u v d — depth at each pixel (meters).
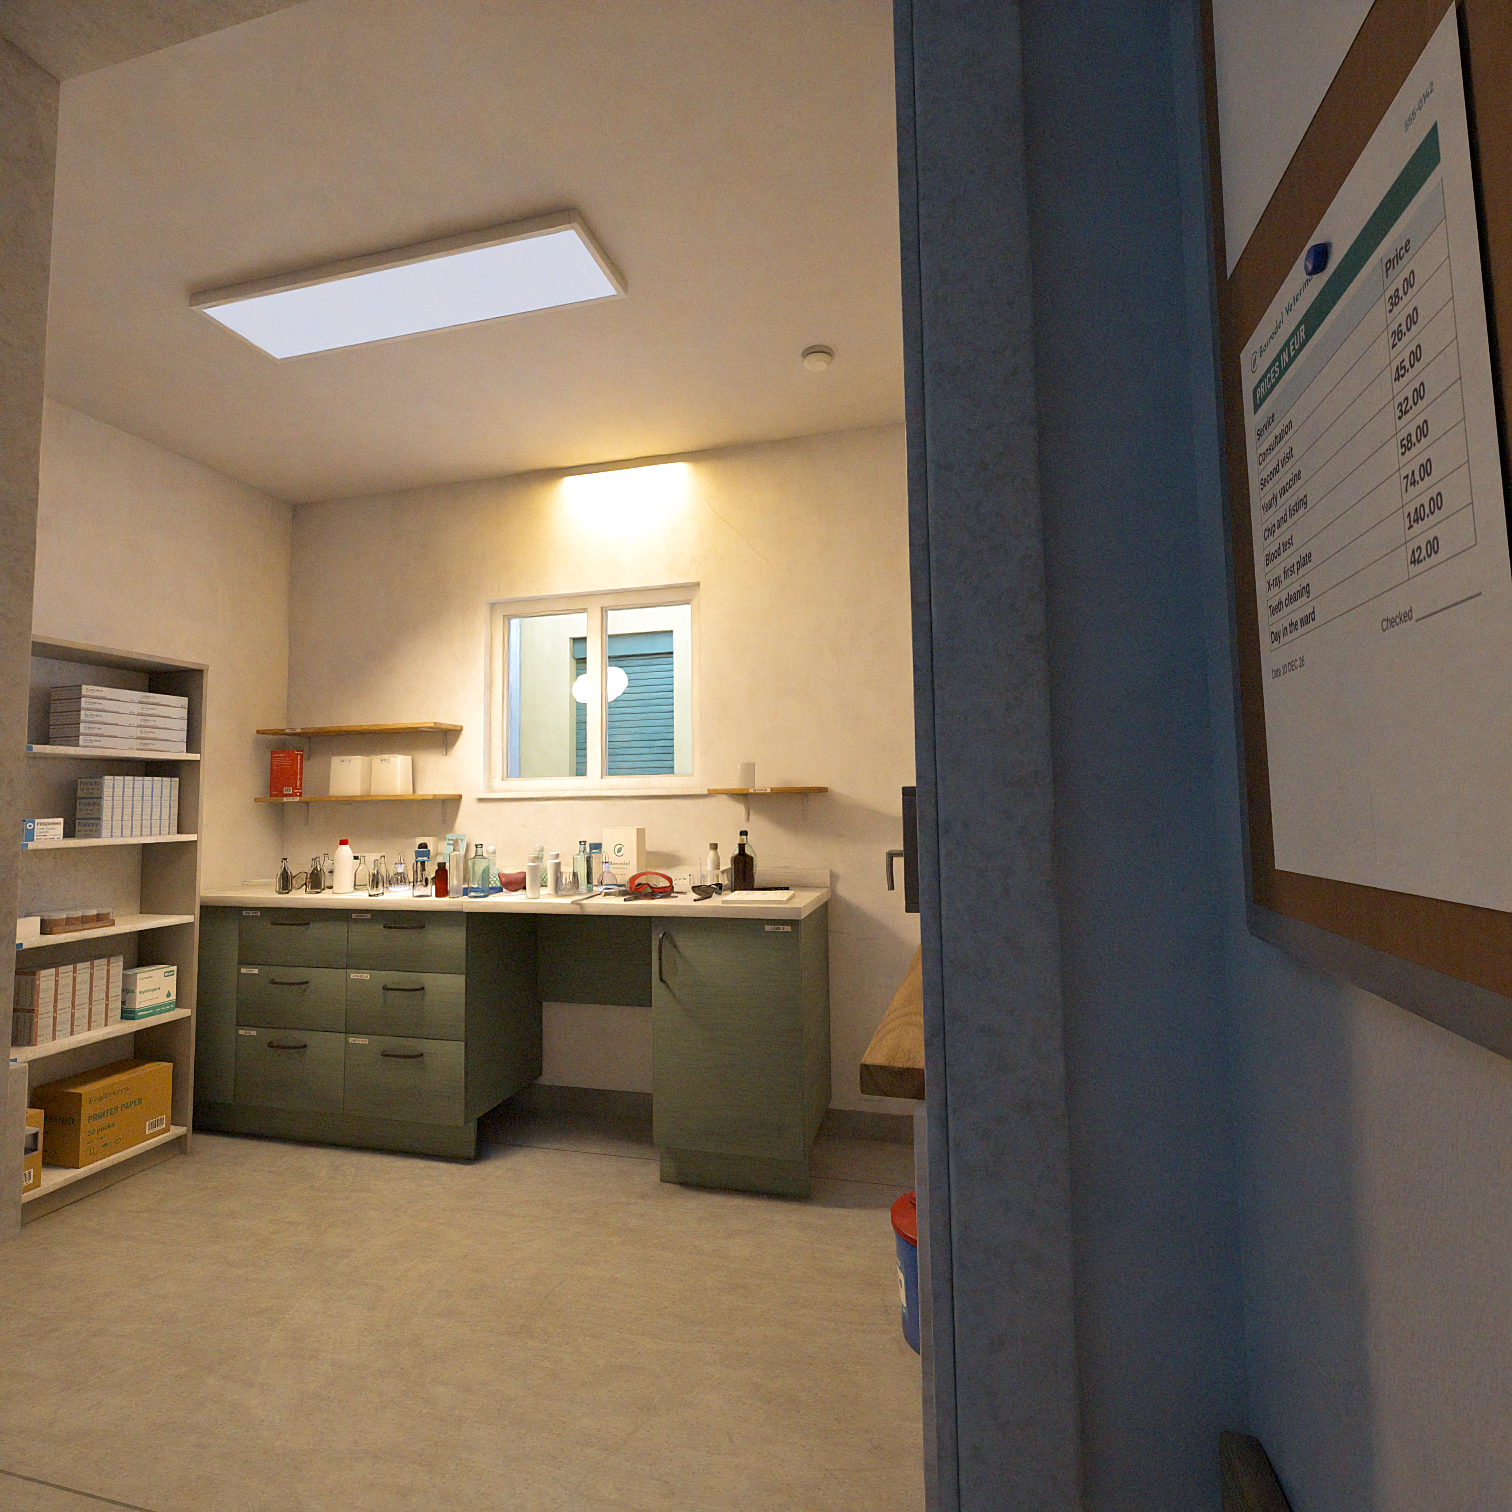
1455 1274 0.230
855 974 2.962
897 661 2.999
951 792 0.458
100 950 2.856
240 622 3.483
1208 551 0.433
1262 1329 0.391
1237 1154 0.420
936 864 0.465
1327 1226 0.314
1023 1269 0.432
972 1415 0.433
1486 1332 0.217
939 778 0.461
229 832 3.397
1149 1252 0.431
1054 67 0.486
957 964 0.451
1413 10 0.201
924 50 0.491
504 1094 2.976
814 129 1.708
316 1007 2.919
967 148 0.480
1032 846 0.445
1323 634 0.260
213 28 0.826
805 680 3.084
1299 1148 0.339
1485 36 0.175
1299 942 0.292
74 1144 2.558
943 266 0.479
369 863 3.294
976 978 0.448
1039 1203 0.432
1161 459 0.456
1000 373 0.467
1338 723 0.252
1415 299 0.202
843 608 3.065
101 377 2.643
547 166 1.796
